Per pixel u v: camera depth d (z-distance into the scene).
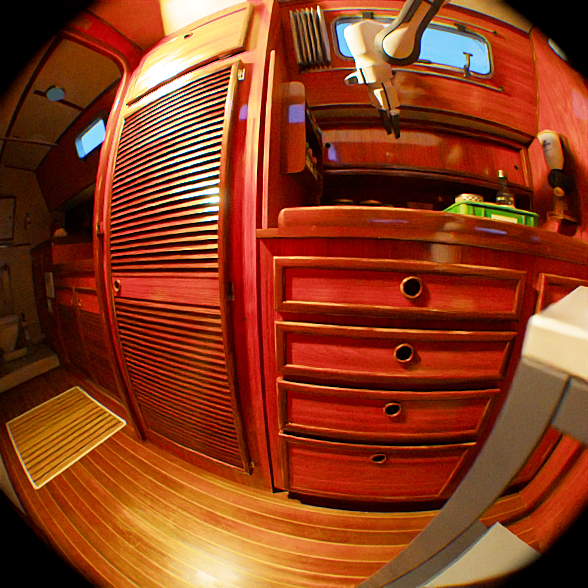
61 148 0.855
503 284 0.342
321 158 0.728
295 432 0.530
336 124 0.745
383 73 0.370
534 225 0.335
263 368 0.565
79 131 0.761
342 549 0.402
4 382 0.614
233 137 0.455
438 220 0.354
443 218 0.351
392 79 0.537
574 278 0.272
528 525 0.210
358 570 0.313
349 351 0.445
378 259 0.396
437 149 0.691
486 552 0.133
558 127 0.295
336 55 0.516
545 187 0.489
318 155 0.728
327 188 1.062
